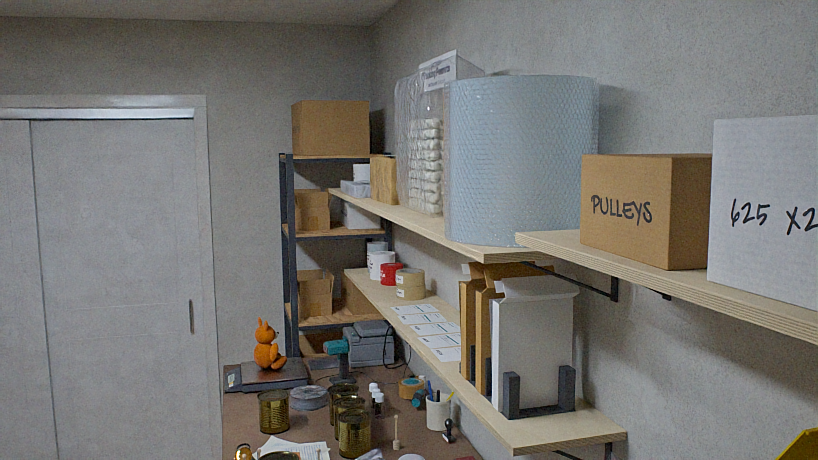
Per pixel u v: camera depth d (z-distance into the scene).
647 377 1.185
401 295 2.331
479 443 2.040
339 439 1.990
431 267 2.459
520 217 1.173
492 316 1.370
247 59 3.173
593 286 1.354
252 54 3.177
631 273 0.776
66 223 3.108
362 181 2.533
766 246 0.612
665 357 1.132
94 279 3.171
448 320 2.056
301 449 2.032
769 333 0.904
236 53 3.156
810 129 0.558
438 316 2.103
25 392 3.101
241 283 3.292
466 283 1.555
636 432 1.224
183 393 3.345
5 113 2.935
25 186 3.001
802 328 0.539
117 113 3.062
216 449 3.345
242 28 3.150
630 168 0.818
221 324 3.289
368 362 2.785
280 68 3.219
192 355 3.337
